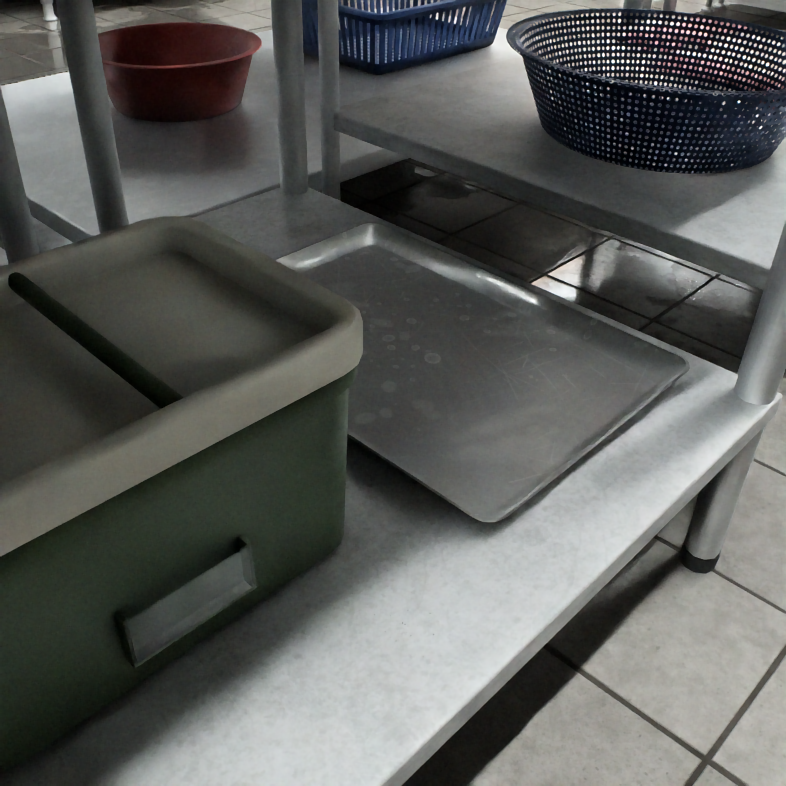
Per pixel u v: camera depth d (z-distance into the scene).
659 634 0.825
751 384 0.752
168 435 0.418
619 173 0.985
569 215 0.938
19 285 0.527
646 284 1.399
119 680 0.489
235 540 0.507
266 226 1.031
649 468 0.686
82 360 0.496
